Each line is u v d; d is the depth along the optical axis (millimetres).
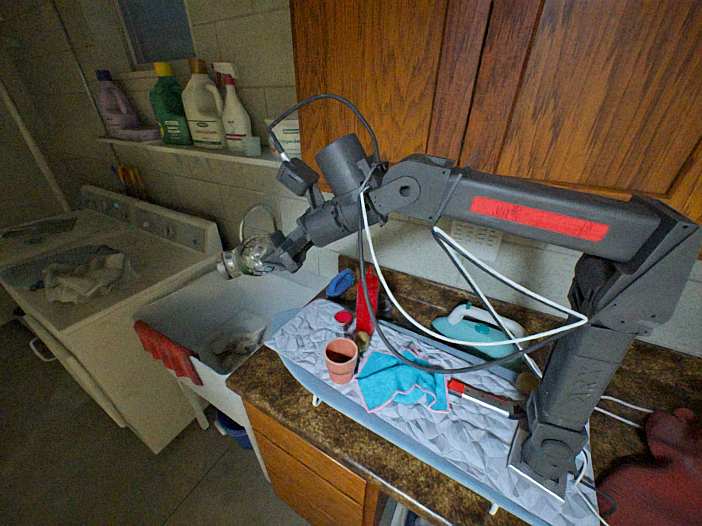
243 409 936
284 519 1179
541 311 853
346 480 654
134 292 1083
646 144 367
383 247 1040
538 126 416
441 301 995
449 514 504
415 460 582
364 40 480
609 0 328
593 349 308
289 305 1316
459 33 405
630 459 582
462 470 471
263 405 689
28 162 2086
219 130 991
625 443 610
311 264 1290
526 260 805
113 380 1087
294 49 560
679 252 223
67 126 1928
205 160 1303
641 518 459
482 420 545
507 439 514
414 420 544
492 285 893
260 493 1257
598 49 350
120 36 1412
